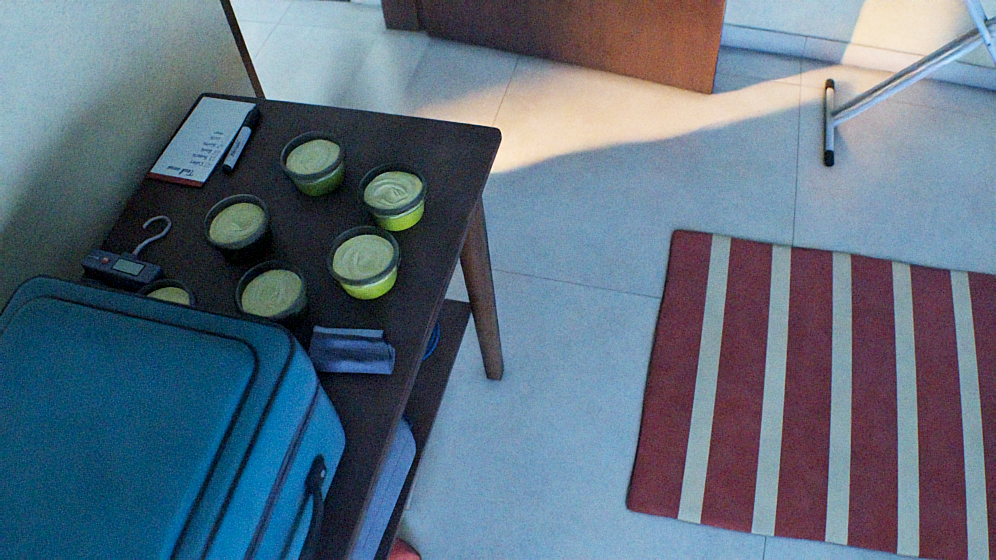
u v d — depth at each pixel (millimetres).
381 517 1325
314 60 2513
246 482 722
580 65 2393
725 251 1972
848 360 1777
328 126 1289
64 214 1132
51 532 674
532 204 2110
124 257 1133
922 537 1533
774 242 1990
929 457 1629
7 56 966
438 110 2337
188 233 1181
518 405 1785
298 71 2488
